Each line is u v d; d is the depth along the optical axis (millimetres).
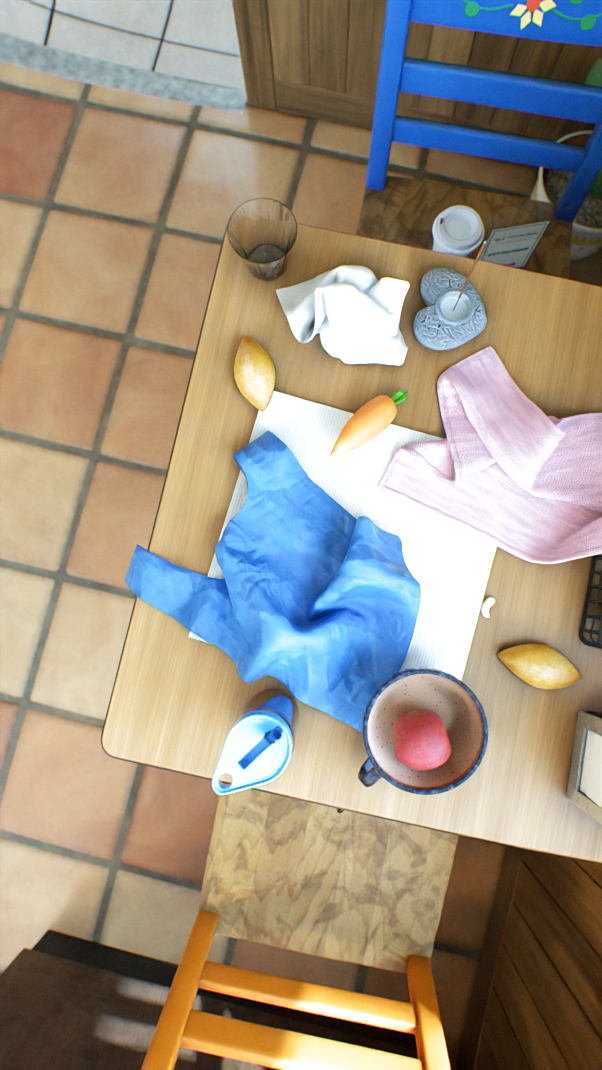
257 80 1613
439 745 717
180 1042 805
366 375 849
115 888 1498
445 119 1595
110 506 1595
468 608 811
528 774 793
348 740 799
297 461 818
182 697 806
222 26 1736
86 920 1490
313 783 794
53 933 1472
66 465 1607
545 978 1140
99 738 1535
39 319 1653
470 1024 1421
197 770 797
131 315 1652
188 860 1504
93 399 1624
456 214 1034
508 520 819
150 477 1603
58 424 1618
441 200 1189
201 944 976
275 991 918
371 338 829
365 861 1065
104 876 1501
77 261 1665
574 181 1095
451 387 837
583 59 1346
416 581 770
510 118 1542
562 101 966
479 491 823
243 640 786
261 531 814
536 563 821
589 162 1051
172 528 830
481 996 1401
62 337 1643
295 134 1699
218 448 840
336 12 1376
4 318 1651
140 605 819
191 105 1712
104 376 1630
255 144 1697
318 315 784
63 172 1696
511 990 1266
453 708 782
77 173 1692
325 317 831
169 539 828
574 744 789
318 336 856
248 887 1062
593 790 717
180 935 1484
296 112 1695
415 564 817
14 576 1579
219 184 1684
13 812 1517
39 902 1494
